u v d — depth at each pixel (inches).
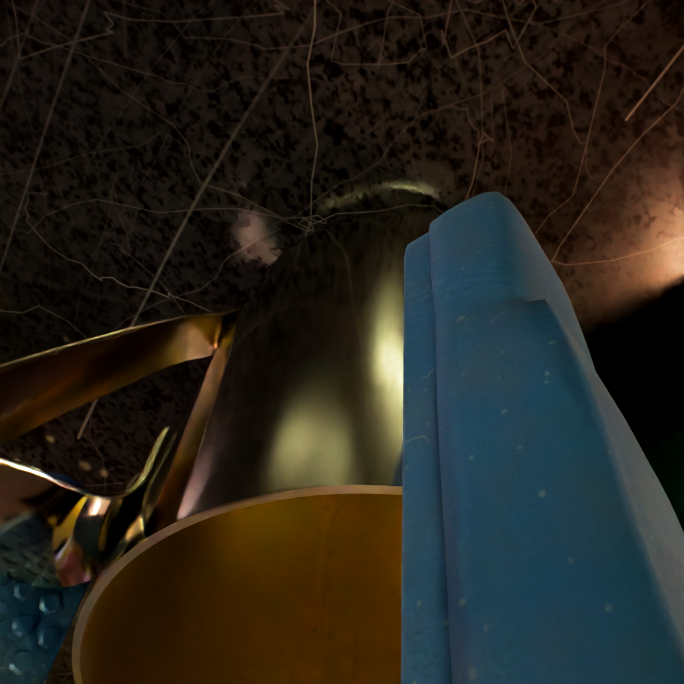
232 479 2.30
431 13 4.56
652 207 5.10
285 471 2.21
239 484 2.25
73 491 2.74
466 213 2.11
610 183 5.04
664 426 6.17
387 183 5.22
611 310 5.60
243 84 4.94
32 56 4.99
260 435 2.48
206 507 2.22
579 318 5.67
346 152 5.12
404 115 4.93
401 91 4.85
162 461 3.04
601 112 4.78
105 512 2.88
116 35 4.85
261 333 3.50
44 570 2.98
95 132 5.25
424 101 4.87
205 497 2.28
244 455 2.40
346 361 2.81
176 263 5.79
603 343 5.77
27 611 3.27
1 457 2.68
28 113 5.22
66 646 9.13
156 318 6.12
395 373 2.68
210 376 3.58
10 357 6.54
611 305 5.57
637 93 4.69
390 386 2.59
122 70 4.97
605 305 5.58
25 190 5.58
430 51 4.68
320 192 5.32
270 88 4.93
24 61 5.01
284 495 2.13
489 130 4.93
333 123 5.02
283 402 2.65
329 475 2.14
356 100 4.91
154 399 6.64
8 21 4.87
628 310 5.58
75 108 5.16
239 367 3.25
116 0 4.72
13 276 6.04
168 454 3.02
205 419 2.94
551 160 4.99
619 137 4.86
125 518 3.12
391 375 2.67
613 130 4.84
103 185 5.48
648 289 5.46
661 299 5.50
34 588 3.33
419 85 4.81
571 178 5.05
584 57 4.60
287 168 5.24
